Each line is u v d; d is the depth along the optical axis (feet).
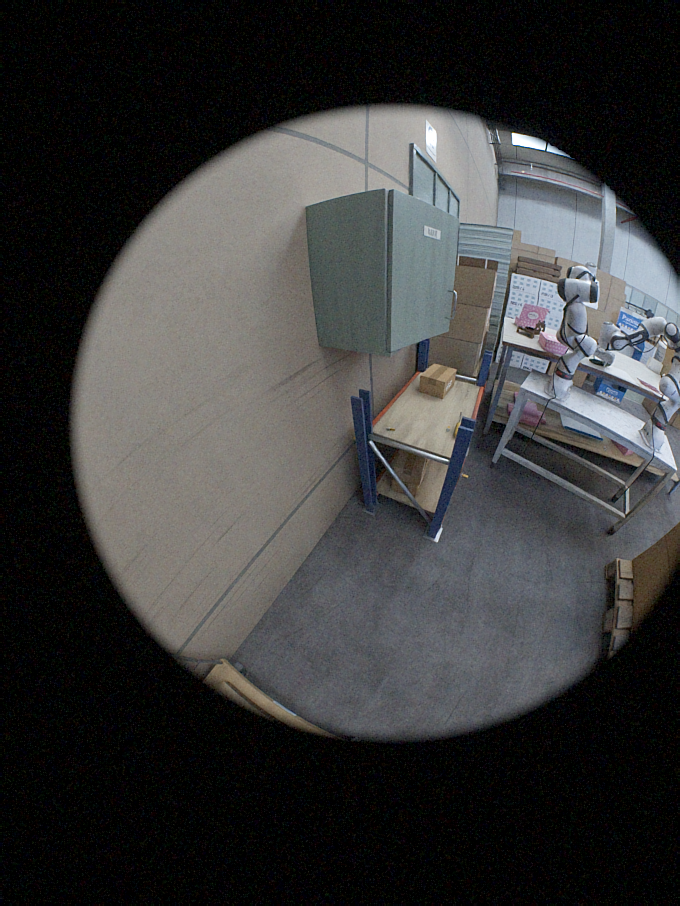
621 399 7.961
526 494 4.717
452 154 3.912
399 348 2.347
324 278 2.057
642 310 13.290
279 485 2.650
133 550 0.943
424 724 1.371
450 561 3.649
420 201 1.565
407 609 2.997
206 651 1.500
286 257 1.741
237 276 1.403
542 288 7.708
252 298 1.622
